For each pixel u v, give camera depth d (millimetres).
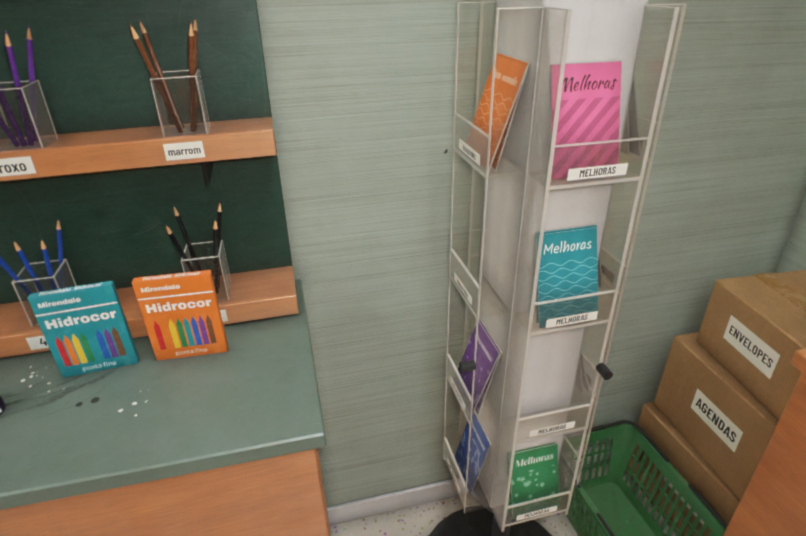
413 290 1242
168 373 867
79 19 811
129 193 957
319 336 1240
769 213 1411
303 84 960
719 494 1334
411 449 1510
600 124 713
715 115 1215
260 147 837
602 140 719
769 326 1170
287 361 890
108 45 838
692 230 1371
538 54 668
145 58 769
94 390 833
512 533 1500
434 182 1121
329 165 1046
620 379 1592
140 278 826
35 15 794
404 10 941
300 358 896
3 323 938
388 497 1571
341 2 910
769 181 1355
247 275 1076
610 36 679
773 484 951
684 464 1443
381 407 1400
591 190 788
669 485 1516
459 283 925
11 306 987
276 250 1084
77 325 825
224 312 963
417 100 1026
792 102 1251
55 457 716
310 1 897
